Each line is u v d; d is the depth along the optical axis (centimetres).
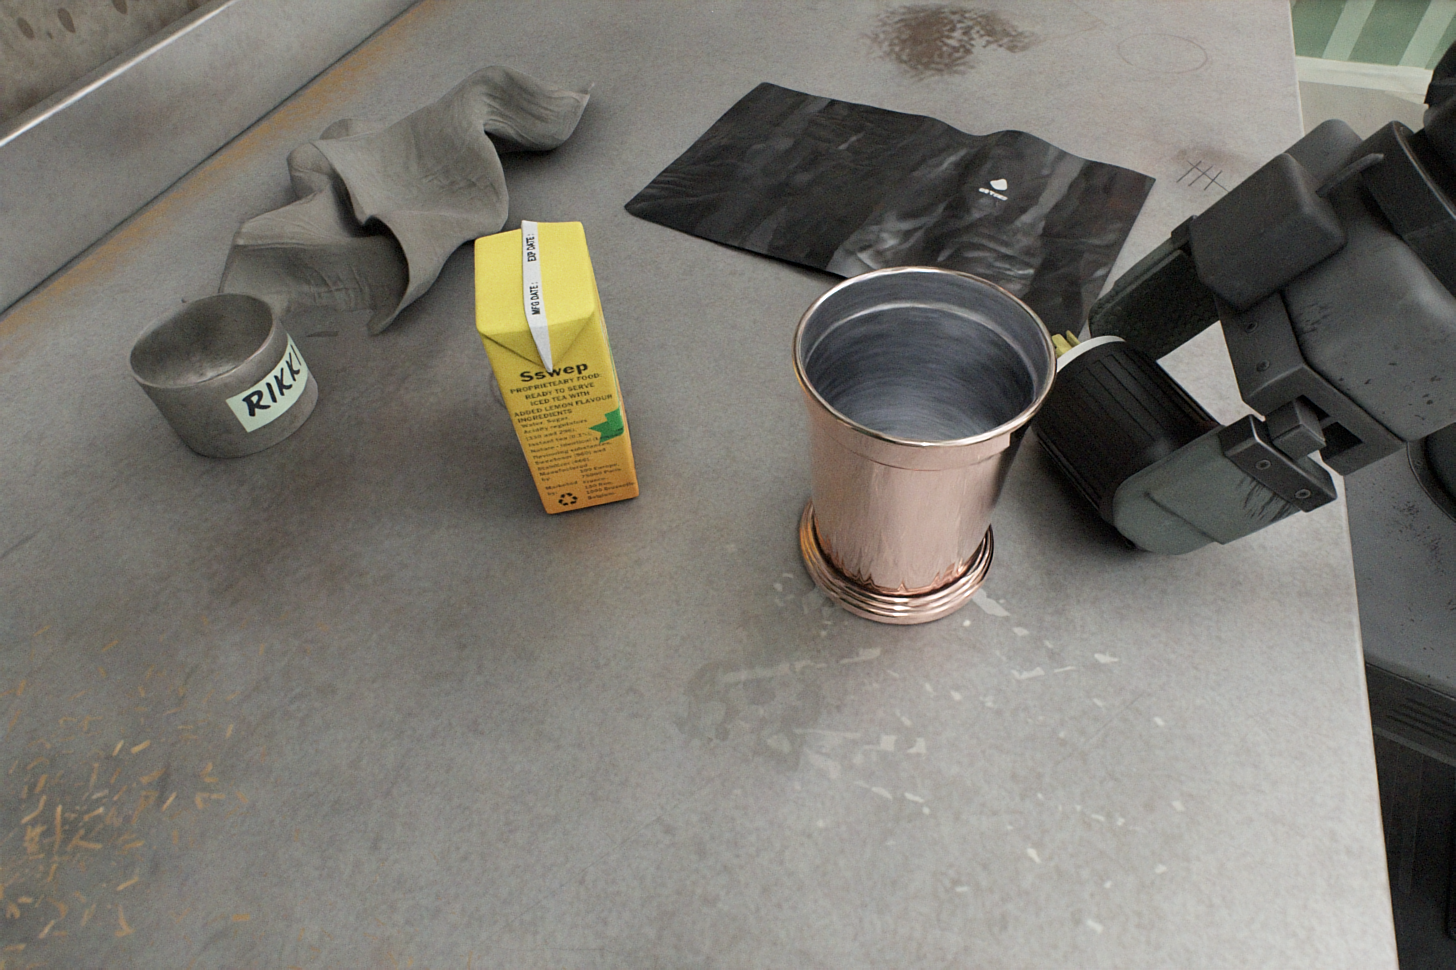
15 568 36.5
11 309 47.7
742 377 42.2
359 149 50.2
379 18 68.4
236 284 46.4
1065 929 26.4
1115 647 32.3
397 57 65.6
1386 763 89.5
